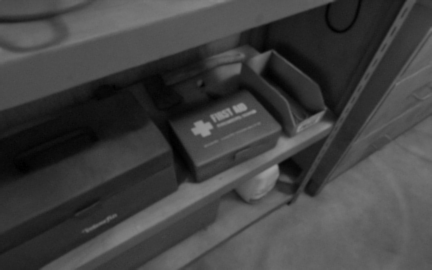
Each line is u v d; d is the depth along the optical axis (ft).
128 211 1.826
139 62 0.916
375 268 3.358
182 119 2.156
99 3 0.908
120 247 1.819
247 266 3.344
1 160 1.544
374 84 2.421
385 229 3.670
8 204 1.379
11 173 1.492
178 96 2.633
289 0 1.098
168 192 1.970
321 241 3.553
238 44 3.255
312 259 3.410
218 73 2.936
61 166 1.527
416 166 4.326
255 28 3.082
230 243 3.515
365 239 3.580
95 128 1.707
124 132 1.691
